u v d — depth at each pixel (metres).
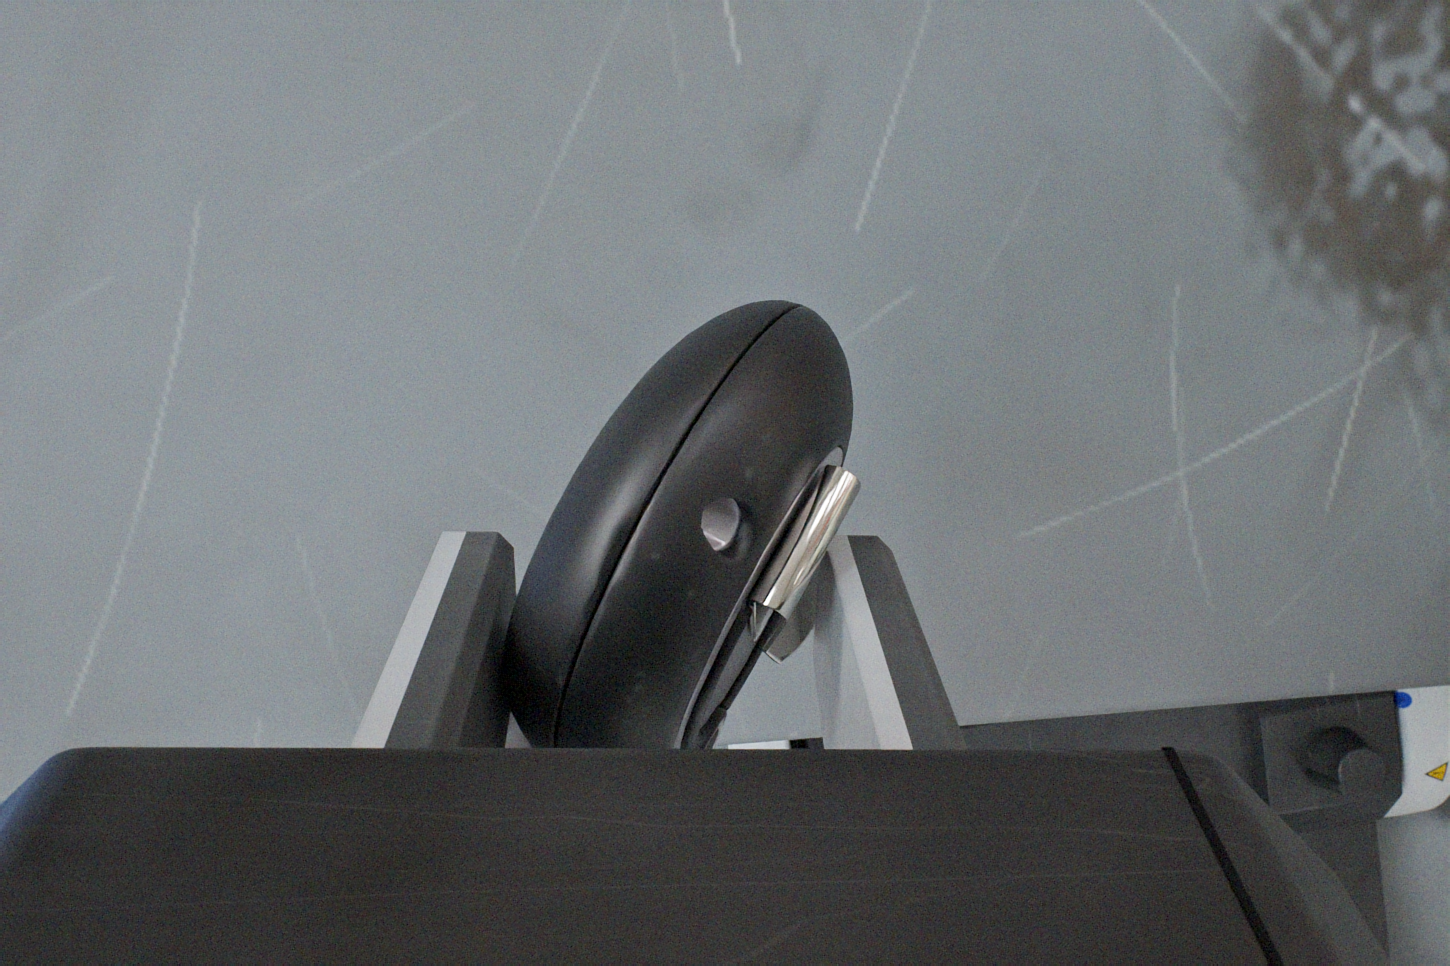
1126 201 0.262
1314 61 0.260
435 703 0.119
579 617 0.129
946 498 0.266
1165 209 0.262
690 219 0.258
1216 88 0.261
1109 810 0.091
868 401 0.263
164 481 0.258
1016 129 0.259
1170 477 0.267
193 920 0.080
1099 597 0.269
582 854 0.086
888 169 0.259
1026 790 0.093
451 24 0.252
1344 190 0.263
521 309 0.258
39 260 0.253
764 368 0.135
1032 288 0.263
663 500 0.127
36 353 0.254
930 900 0.083
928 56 0.257
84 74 0.250
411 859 0.085
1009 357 0.264
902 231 0.260
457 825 0.088
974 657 0.269
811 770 0.094
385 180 0.255
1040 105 0.259
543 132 0.255
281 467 0.259
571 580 0.129
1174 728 0.969
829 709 0.150
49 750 0.262
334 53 0.252
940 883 0.084
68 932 0.079
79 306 0.254
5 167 0.251
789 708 0.268
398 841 0.086
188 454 0.258
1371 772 0.918
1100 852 0.087
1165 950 0.080
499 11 0.253
